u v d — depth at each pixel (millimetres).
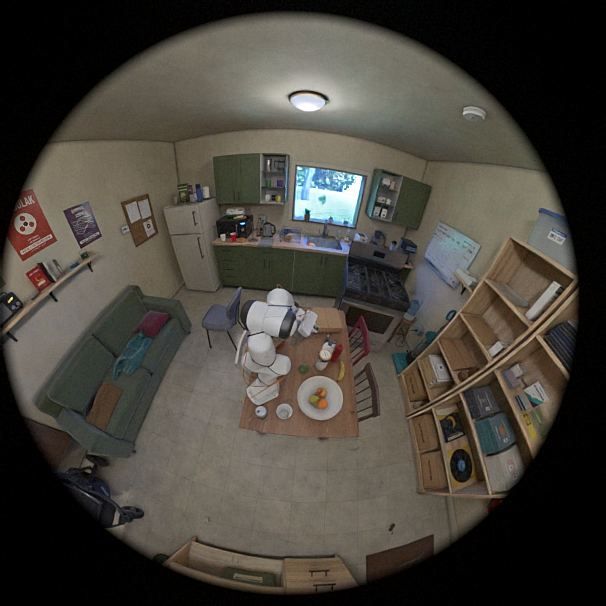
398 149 1653
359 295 1702
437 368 1295
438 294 1729
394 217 2109
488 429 560
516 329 678
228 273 2743
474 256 1147
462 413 1016
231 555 482
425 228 1964
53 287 675
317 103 784
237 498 904
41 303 635
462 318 1027
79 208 844
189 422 1358
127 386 1118
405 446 1238
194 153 1911
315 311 1528
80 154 640
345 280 1862
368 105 744
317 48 298
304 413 867
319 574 347
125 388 1099
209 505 813
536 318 461
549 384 348
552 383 330
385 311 1691
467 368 1018
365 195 2223
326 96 737
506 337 761
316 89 658
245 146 1883
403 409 1557
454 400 1058
